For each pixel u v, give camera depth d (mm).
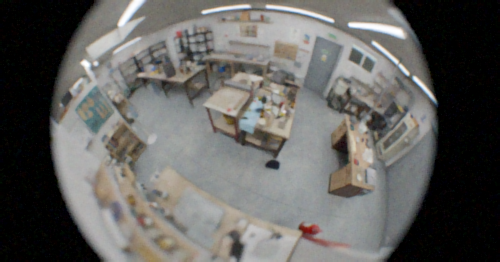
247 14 2499
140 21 823
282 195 1760
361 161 1268
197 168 2081
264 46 3172
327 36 2094
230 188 1865
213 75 4428
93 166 392
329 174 1911
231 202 1706
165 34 4134
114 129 1389
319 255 365
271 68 3588
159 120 2889
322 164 2072
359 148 1429
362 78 2239
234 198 1752
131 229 234
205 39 3440
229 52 3846
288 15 2179
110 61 2318
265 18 2529
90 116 825
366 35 889
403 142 987
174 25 3590
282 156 2248
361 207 1252
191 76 2599
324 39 2314
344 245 326
